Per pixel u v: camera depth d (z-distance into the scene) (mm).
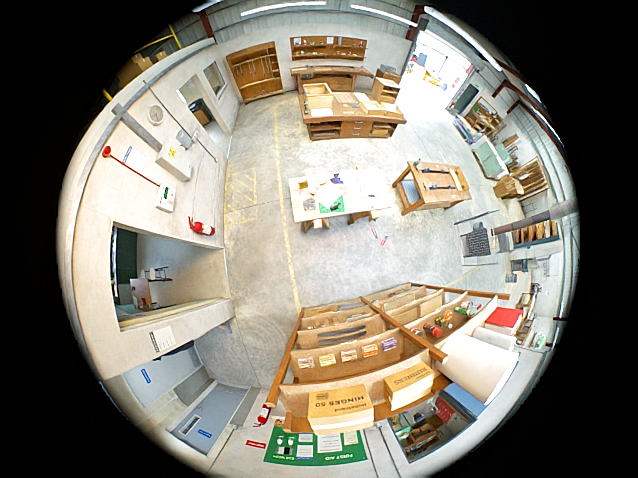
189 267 2318
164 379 806
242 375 1963
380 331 1323
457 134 3060
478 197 2617
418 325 957
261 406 1374
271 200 2524
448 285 2260
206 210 1954
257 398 1577
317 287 2292
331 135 2653
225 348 2066
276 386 536
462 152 2888
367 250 2385
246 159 2688
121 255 1666
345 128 2409
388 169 2644
